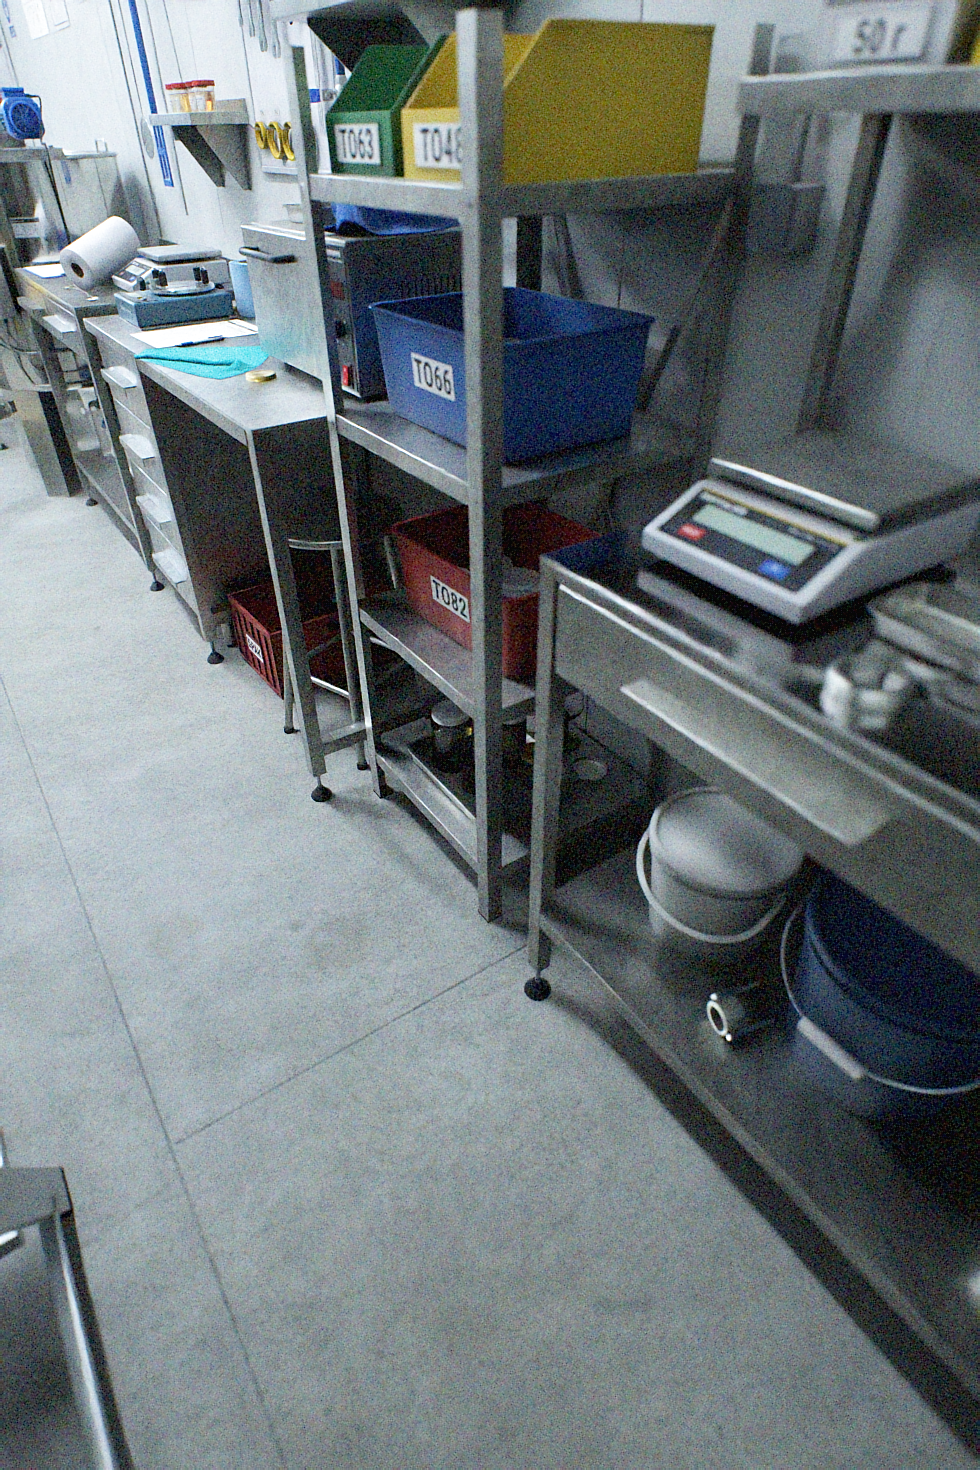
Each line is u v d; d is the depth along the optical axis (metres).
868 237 1.032
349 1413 1.038
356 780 2.034
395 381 1.375
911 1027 0.939
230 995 1.539
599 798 1.755
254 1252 1.188
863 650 0.817
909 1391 1.046
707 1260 1.169
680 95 1.031
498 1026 1.476
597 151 1.007
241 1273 1.167
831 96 0.767
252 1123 1.341
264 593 2.434
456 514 1.643
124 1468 0.999
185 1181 1.270
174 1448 1.014
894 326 1.043
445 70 1.047
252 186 2.472
